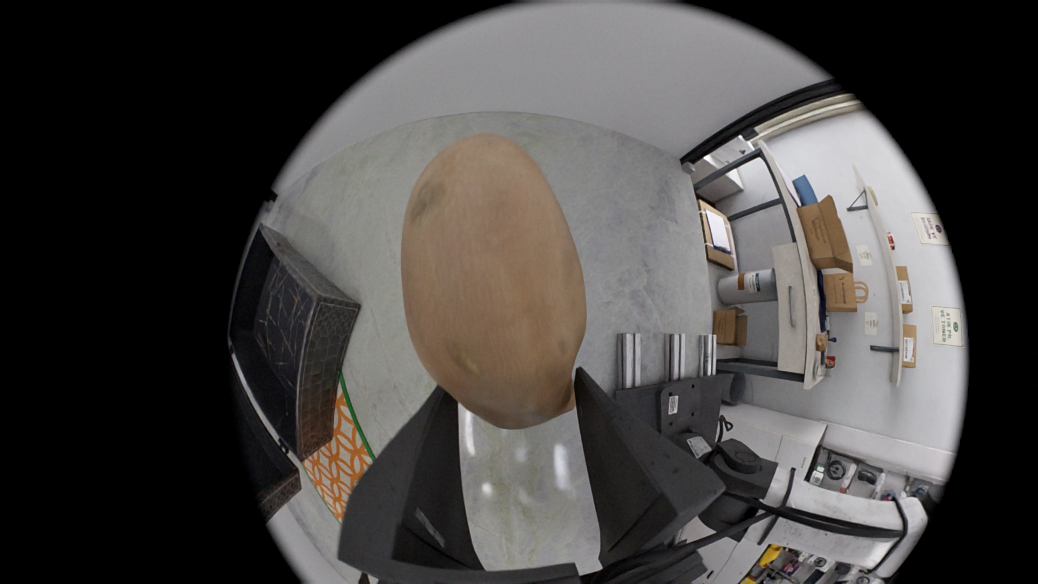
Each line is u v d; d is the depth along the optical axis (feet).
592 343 0.777
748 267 4.158
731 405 4.303
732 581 2.422
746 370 2.852
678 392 0.812
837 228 1.115
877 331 1.402
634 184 0.780
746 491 0.416
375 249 0.405
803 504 0.284
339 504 0.305
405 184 0.393
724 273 4.134
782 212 2.836
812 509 0.256
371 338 0.450
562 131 0.605
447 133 0.393
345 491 0.346
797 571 1.671
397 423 0.510
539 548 0.763
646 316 0.859
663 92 0.380
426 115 0.273
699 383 0.860
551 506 0.771
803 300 1.828
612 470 0.233
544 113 0.536
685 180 0.907
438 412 0.194
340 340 0.345
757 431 2.938
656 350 0.894
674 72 0.237
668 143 0.758
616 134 0.708
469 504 0.629
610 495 0.239
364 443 0.432
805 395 3.022
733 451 0.563
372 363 0.458
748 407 4.040
